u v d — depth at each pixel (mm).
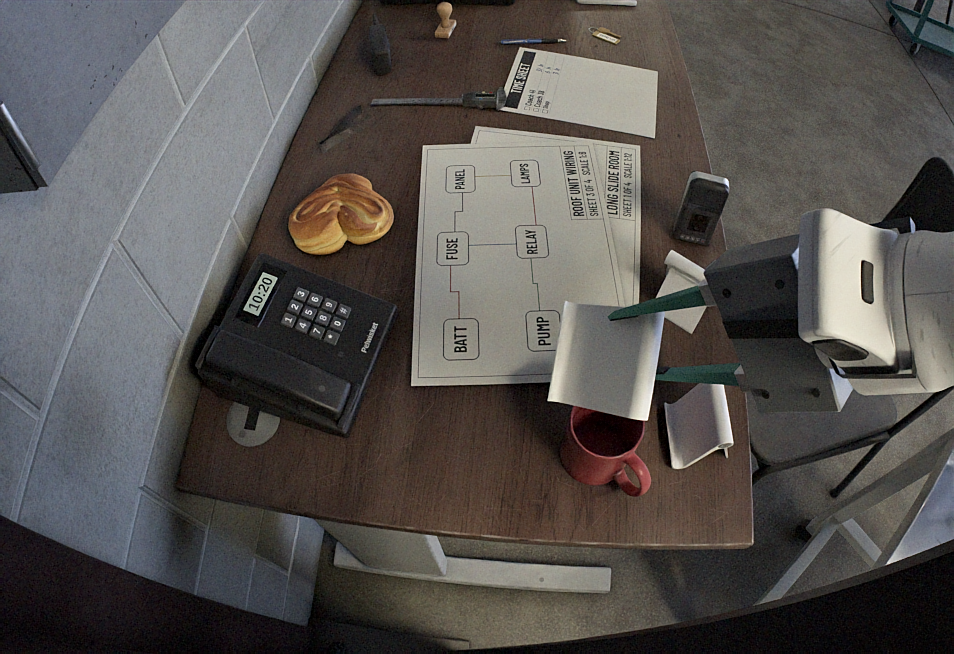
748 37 2487
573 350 520
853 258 249
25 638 335
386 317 794
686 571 1315
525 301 823
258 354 689
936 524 658
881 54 2543
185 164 674
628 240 874
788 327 321
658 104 1048
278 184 955
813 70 2374
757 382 372
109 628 505
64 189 452
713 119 2131
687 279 764
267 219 916
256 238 896
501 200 918
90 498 516
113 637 510
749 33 2509
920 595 60
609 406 479
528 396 757
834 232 249
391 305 803
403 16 1223
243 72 783
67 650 371
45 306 444
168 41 576
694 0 2659
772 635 97
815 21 2657
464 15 1217
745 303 349
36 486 429
